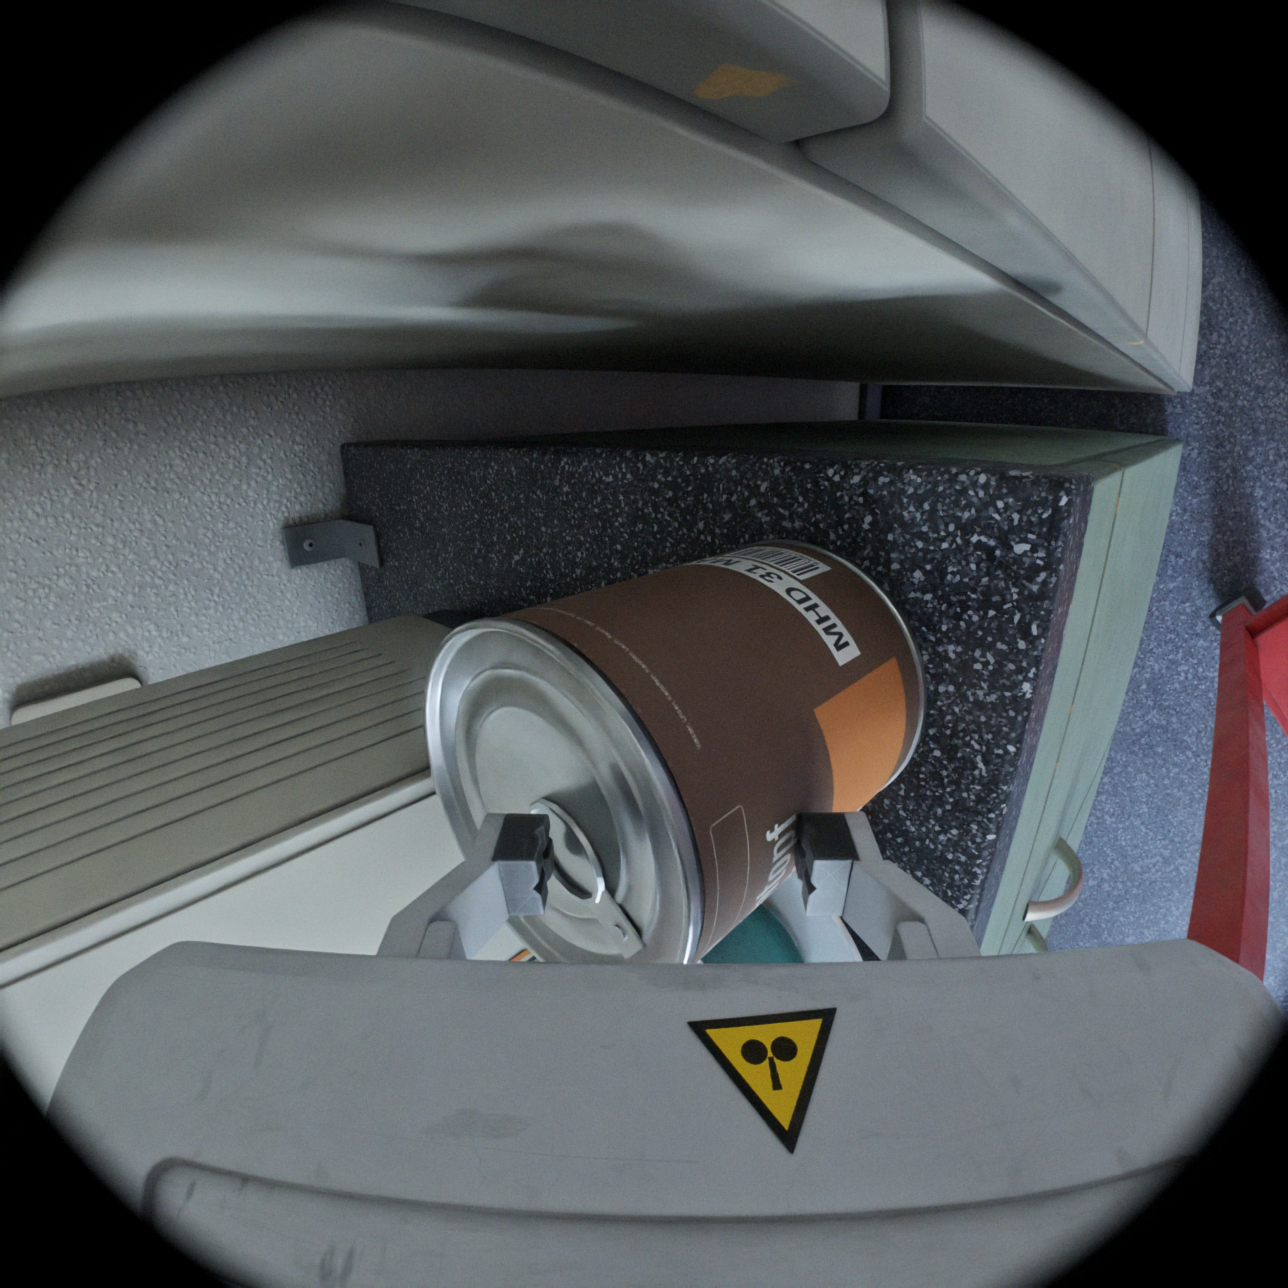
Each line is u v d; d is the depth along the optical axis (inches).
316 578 18.59
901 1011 3.66
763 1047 3.52
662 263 5.93
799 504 8.31
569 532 11.65
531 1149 3.09
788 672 6.07
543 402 22.75
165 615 15.85
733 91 2.54
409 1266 2.66
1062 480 6.18
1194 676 32.64
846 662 6.69
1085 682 14.37
